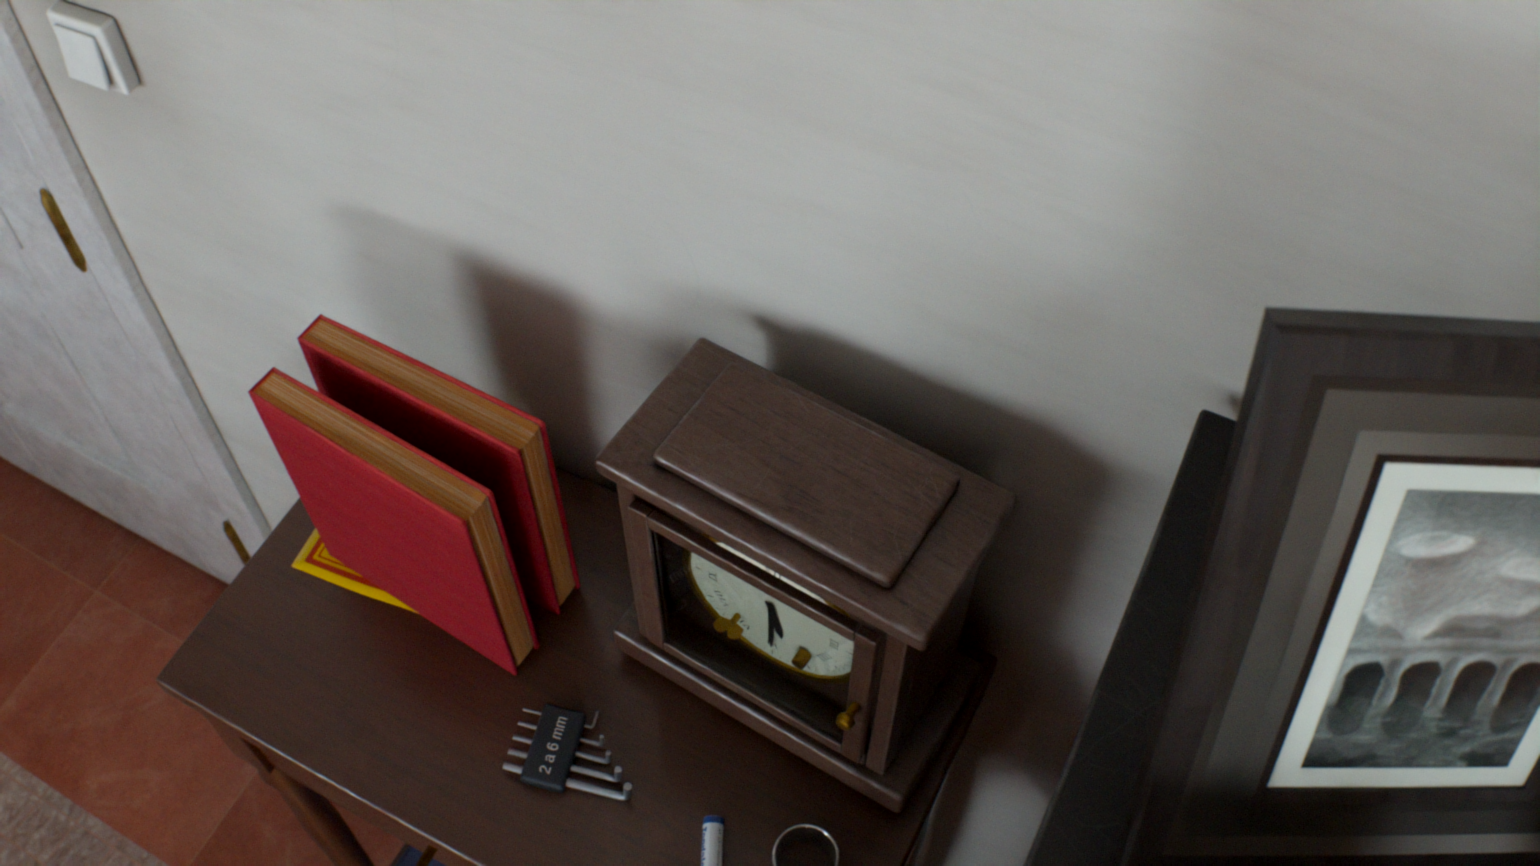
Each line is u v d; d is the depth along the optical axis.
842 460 0.777
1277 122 0.584
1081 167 0.656
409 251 1.005
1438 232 0.583
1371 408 0.416
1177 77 0.592
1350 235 0.609
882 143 0.706
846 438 0.786
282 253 1.101
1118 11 0.581
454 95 0.841
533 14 0.754
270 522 1.624
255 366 1.298
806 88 0.702
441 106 0.856
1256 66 0.568
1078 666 1.001
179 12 0.912
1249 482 0.431
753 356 0.901
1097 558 0.889
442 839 0.906
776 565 0.753
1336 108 0.564
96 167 1.148
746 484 0.767
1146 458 0.793
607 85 0.770
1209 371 0.717
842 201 0.753
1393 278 0.614
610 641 0.998
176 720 1.790
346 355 0.891
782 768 0.939
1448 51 0.518
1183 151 0.620
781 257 0.813
